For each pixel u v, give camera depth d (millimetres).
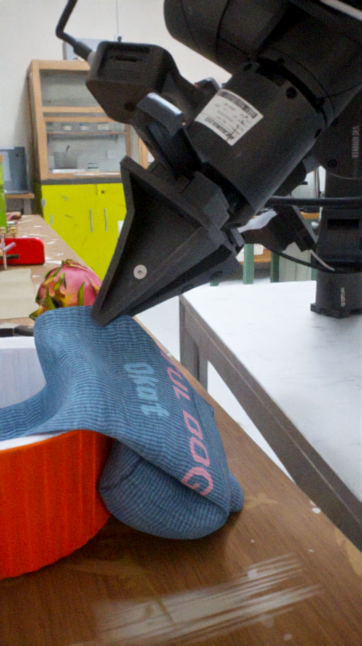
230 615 254
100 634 245
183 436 273
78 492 283
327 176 699
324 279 763
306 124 298
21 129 4686
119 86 326
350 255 729
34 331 316
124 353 310
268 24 295
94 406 256
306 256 3505
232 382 657
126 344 314
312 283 966
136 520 284
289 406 500
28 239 1054
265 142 293
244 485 354
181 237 305
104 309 316
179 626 249
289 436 489
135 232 310
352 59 296
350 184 695
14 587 273
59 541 282
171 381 305
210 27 317
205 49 332
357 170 413
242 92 295
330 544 300
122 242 307
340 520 401
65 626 250
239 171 292
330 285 759
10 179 4594
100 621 252
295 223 529
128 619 253
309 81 291
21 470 258
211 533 310
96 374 273
